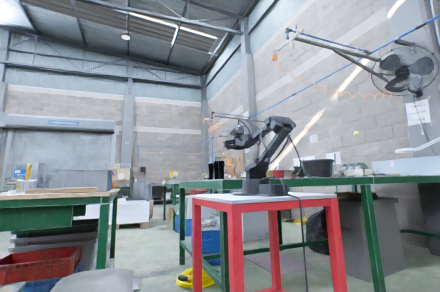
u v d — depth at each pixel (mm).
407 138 2901
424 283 1784
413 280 1837
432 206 2450
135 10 5979
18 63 8442
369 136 3367
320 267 2144
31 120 8061
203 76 10794
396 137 3023
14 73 8533
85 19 8006
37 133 8381
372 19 3401
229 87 8315
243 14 7253
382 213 2048
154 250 2819
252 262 2324
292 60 5099
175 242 3188
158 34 8512
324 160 2011
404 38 2781
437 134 2438
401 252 2076
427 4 2662
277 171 1564
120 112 9554
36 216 1053
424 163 2503
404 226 2894
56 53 9146
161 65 10270
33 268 1324
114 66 9810
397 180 1863
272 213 1389
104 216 1104
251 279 1915
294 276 1955
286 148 5151
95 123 8733
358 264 1881
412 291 1661
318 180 1600
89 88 9305
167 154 9879
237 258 807
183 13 7192
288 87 5180
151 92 10132
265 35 6169
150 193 8812
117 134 9355
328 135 4073
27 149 8192
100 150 8975
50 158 8371
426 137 2526
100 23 8148
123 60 9970
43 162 8278
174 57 9963
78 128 8527
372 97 3359
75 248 1628
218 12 6947
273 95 5718
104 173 1218
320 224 2498
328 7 4196
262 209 880
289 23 5235
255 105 6486
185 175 9970
